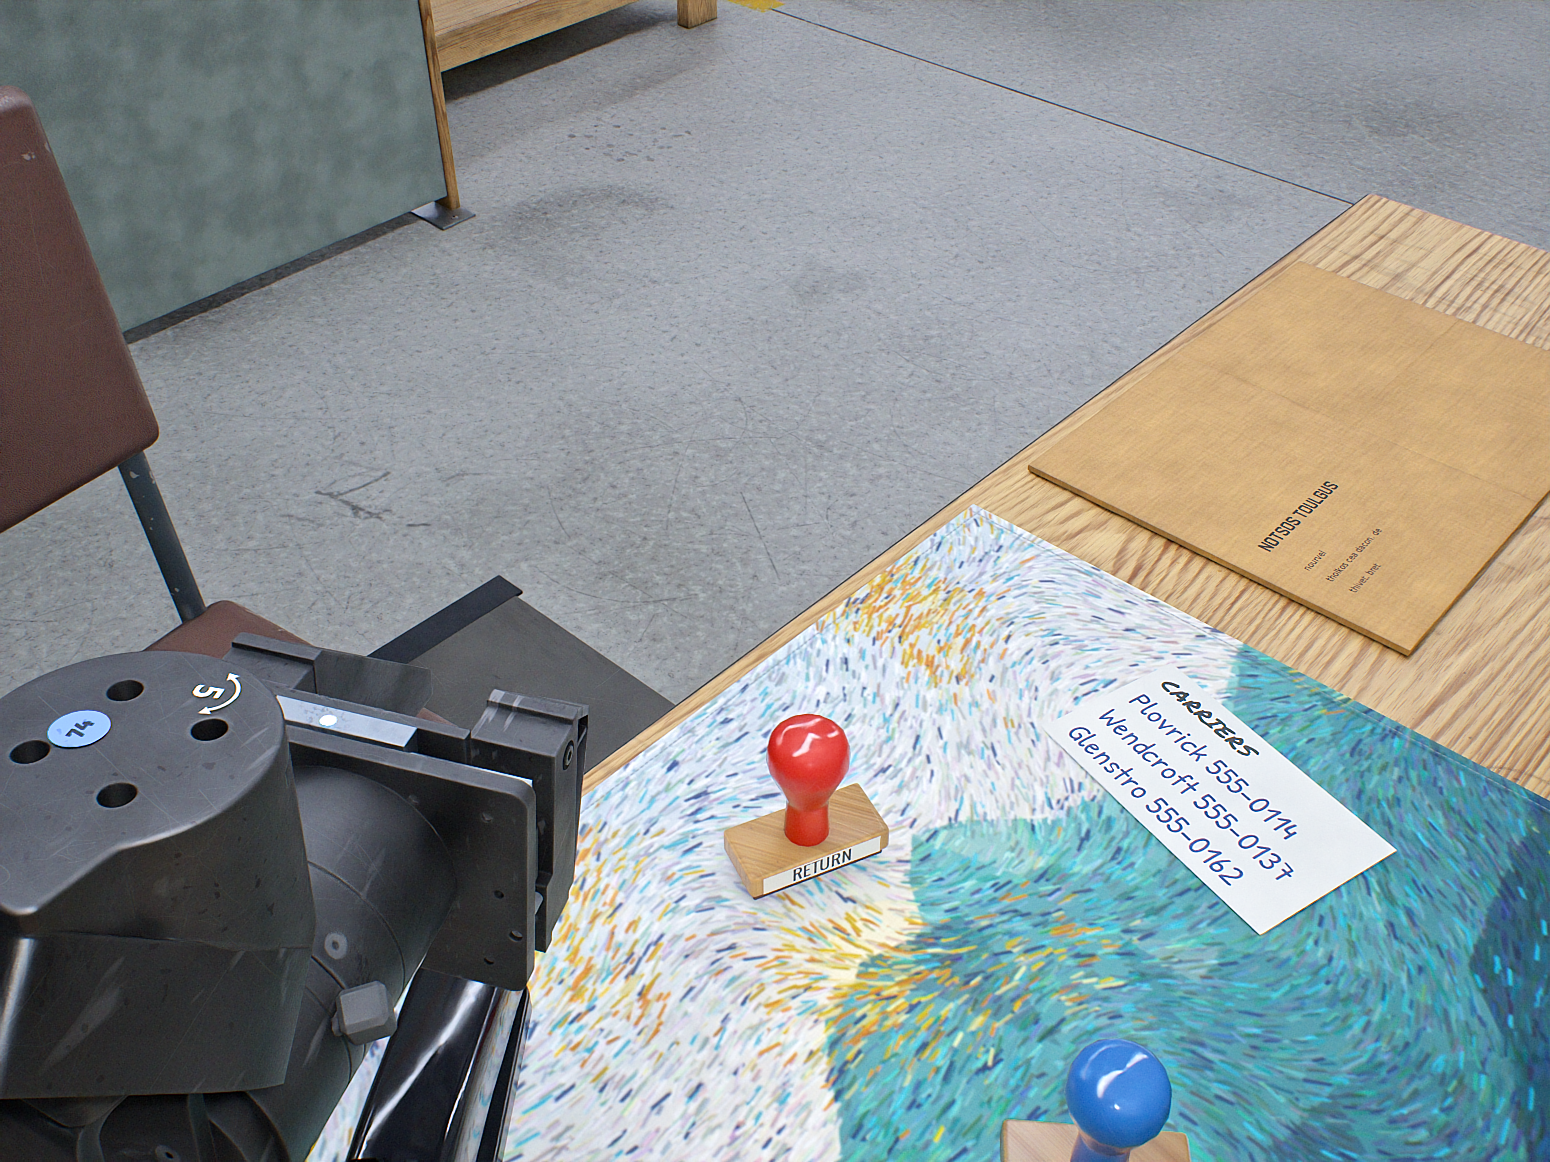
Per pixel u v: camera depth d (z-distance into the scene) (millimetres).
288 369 2233
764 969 556
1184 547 746
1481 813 614
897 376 2222
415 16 2386
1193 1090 519
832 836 583
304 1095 332
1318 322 900
